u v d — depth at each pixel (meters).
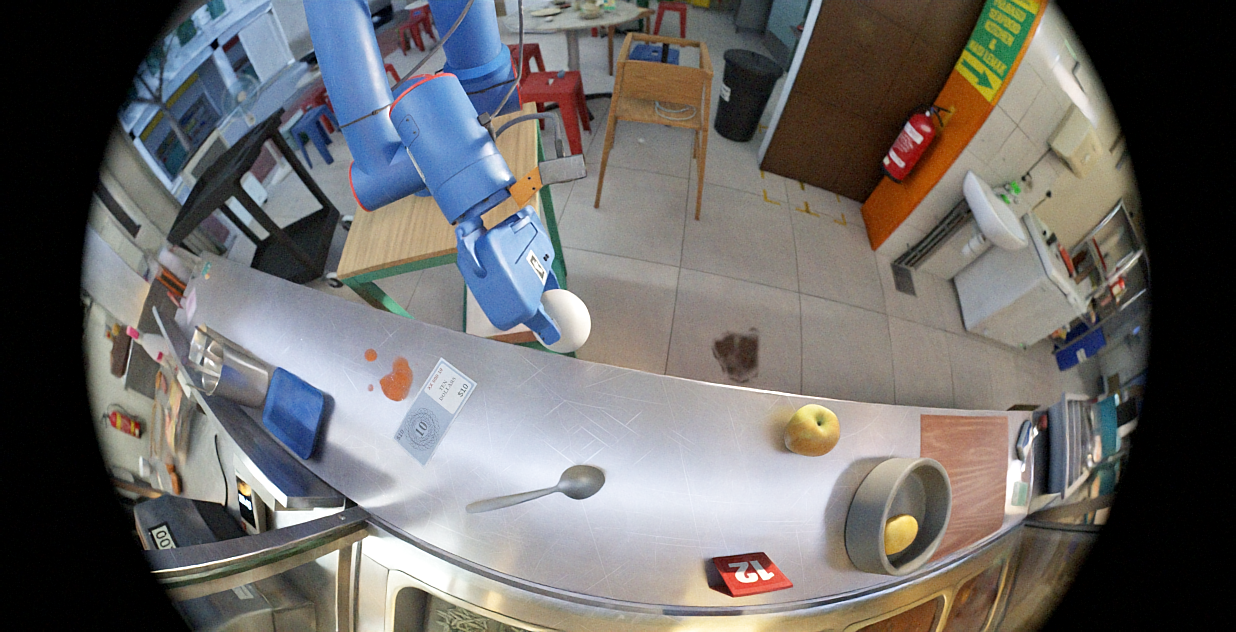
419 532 0.312
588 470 0.355
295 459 0.327
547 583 0.298
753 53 1.460
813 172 1.692
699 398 0.405
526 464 0.365
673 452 0.375
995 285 1.090
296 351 0.407
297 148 2.094
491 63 0.398
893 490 0.274
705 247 1.540
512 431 0.382
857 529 0.292
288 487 0.231
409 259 0.514
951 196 1.024
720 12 3.646
